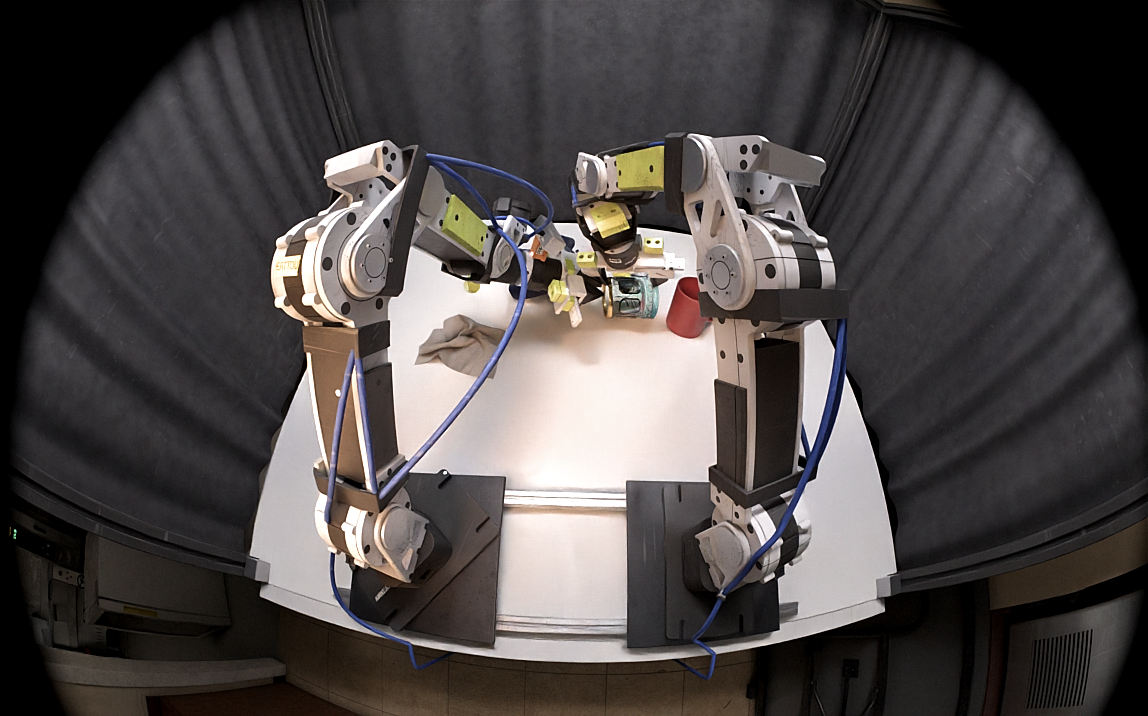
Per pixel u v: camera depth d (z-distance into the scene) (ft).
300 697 2.588
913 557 1.286
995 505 0.724
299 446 1.573
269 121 0.589
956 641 1.125
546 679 3.334
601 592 1.370
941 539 1.080
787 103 1.147
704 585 1.079
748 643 1.285
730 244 0.517
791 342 0.670
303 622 3.268
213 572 3.009
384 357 0.714
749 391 0.672
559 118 1.590
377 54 0.732
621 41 0.946
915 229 1.002
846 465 1.665
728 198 0.460
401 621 1.159
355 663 3.164
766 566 0.792
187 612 2.072
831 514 1.537
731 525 0.878
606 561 1.425
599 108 1.525
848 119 0.973
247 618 3.091
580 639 1.285
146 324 0.453
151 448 0.599
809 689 2.345
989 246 0.514
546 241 1.278
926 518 1.253
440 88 1.209
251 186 0.787
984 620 0.936
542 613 1.324
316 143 1.109
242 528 1.307
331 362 0.627
